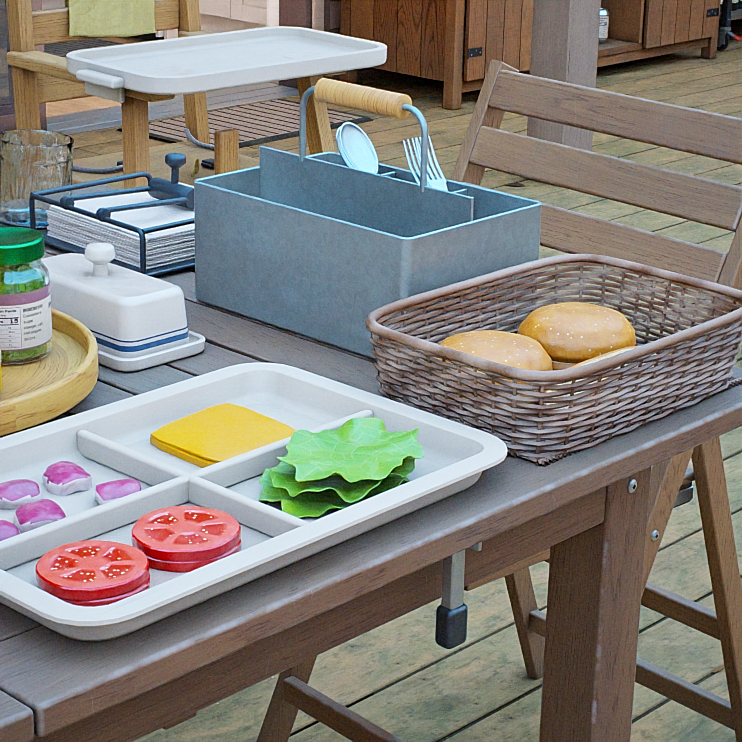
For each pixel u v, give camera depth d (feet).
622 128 6.870
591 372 4.442
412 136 19.296
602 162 6.901
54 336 5.009
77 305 5.178
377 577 3.975
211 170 9.535
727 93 21.895
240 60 9.069
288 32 9.682
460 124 19.913
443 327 5.034
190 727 7.993
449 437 4.442
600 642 5.173
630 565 5.184
